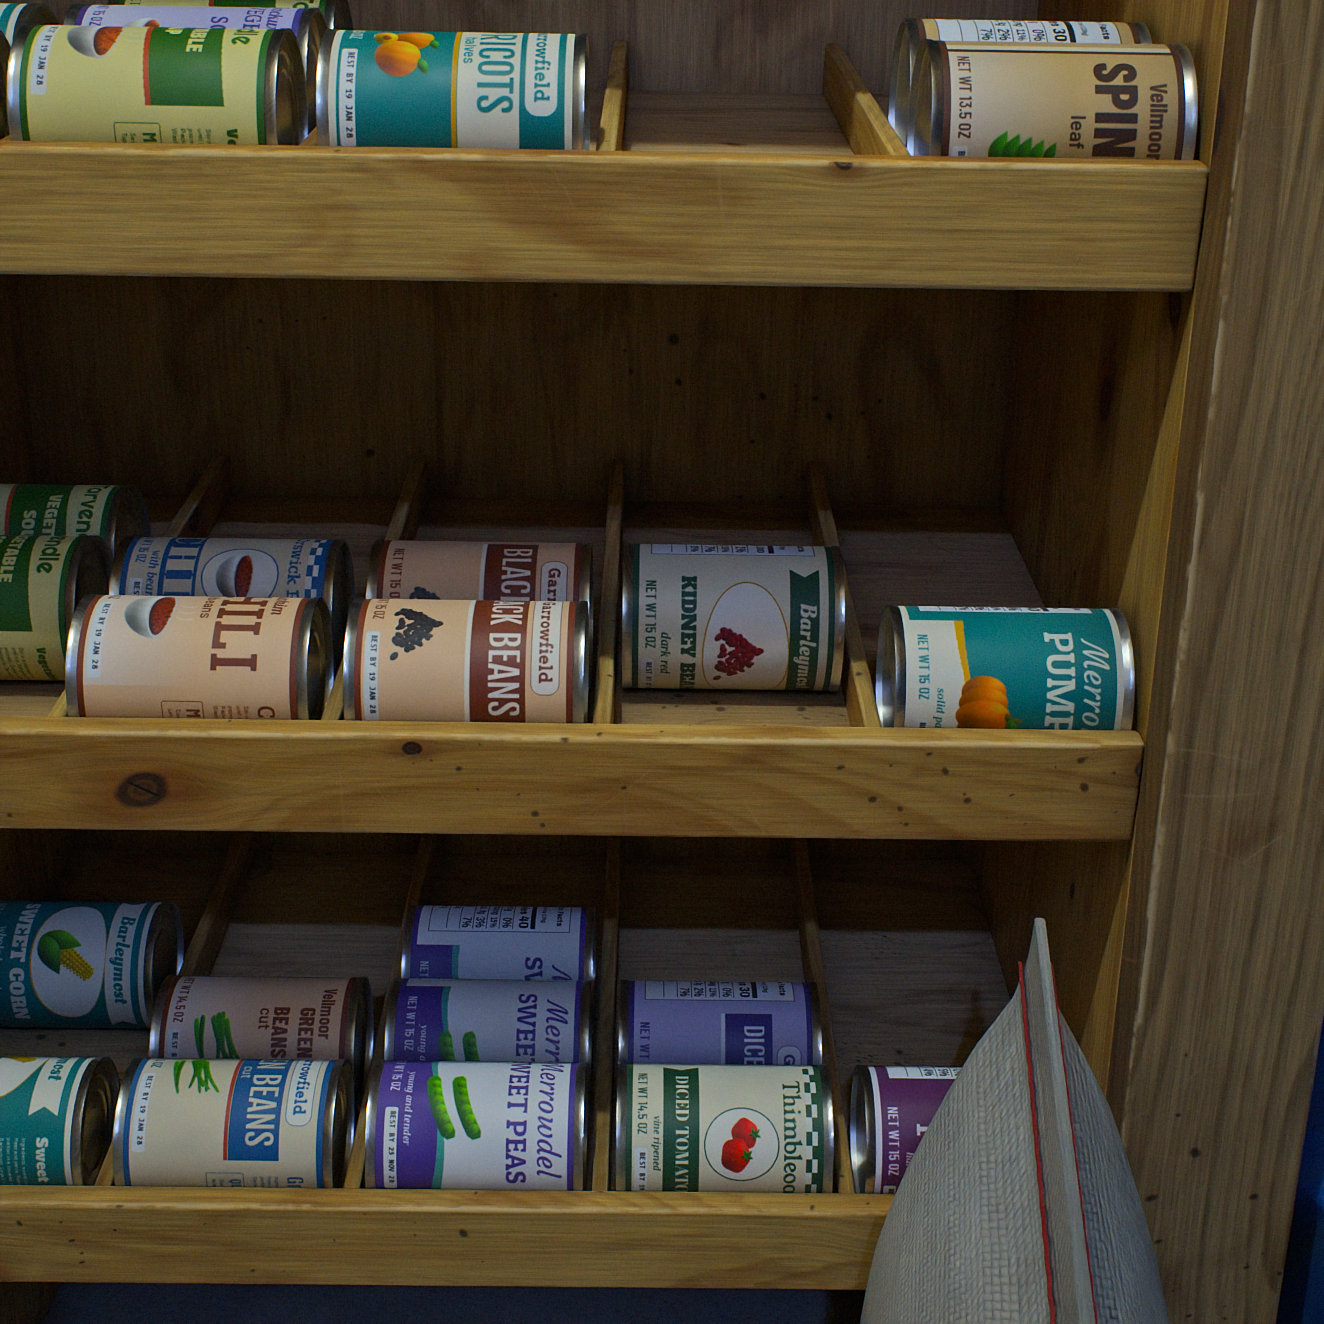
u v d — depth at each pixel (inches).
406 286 46.43
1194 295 31.25
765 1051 40.20
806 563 37.18
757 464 48.03
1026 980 33.11
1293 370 29.90
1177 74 30.79
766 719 37.30
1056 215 30.65
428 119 30.56
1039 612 35.04
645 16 44.29
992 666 34.13
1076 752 33.85
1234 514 30.71
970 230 30.75
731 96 44.23
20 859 47.14
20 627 36.60
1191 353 31.01
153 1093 37.79
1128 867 34.98
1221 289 29.52
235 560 36.95
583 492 48.26
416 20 44.29
